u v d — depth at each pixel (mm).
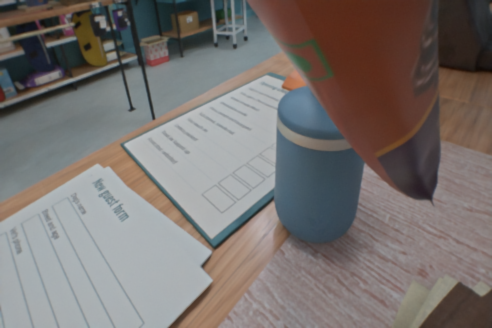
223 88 512
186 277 218
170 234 253
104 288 216
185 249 240
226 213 269
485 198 264
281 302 202
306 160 190
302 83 463
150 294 210
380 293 202
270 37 4669
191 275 220
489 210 253
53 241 255
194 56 4151
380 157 71
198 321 197
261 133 375
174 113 448
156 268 226
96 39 2466
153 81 3481
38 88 3178
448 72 500
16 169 2211
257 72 562
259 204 276
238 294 211
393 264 219
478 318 170
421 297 194
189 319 199
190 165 332
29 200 310
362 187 287
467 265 213
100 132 2576
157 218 270
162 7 4485
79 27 2335
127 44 4220
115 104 3033
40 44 2166
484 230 237
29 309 207
